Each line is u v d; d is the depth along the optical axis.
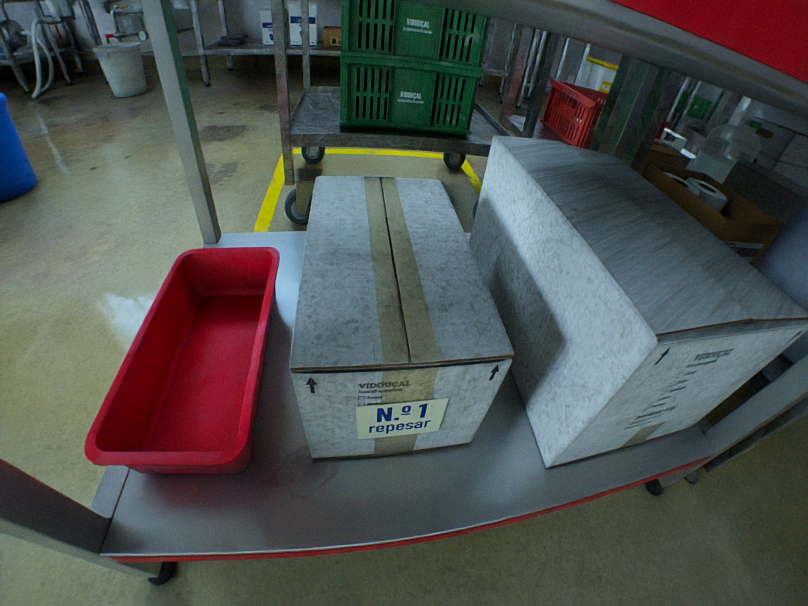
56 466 0.410
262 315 0.387
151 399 0.341
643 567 0.417
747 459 0.552
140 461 0.249
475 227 0.590
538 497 0.339
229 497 0.303
